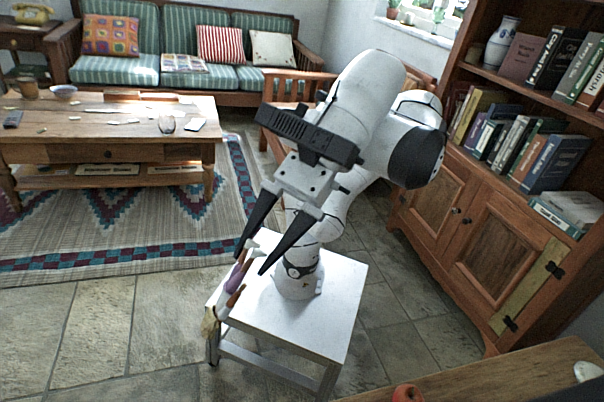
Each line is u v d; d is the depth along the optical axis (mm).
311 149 360
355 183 922
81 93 1924
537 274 1151
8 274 1396
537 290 1155
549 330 1293
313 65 2916
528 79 1205
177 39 2993
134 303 1383
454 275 1524
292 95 2455
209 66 2807
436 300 1636
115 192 1946
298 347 971
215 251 1682
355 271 1242
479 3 1338
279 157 2078
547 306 1124
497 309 1305
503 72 1306
